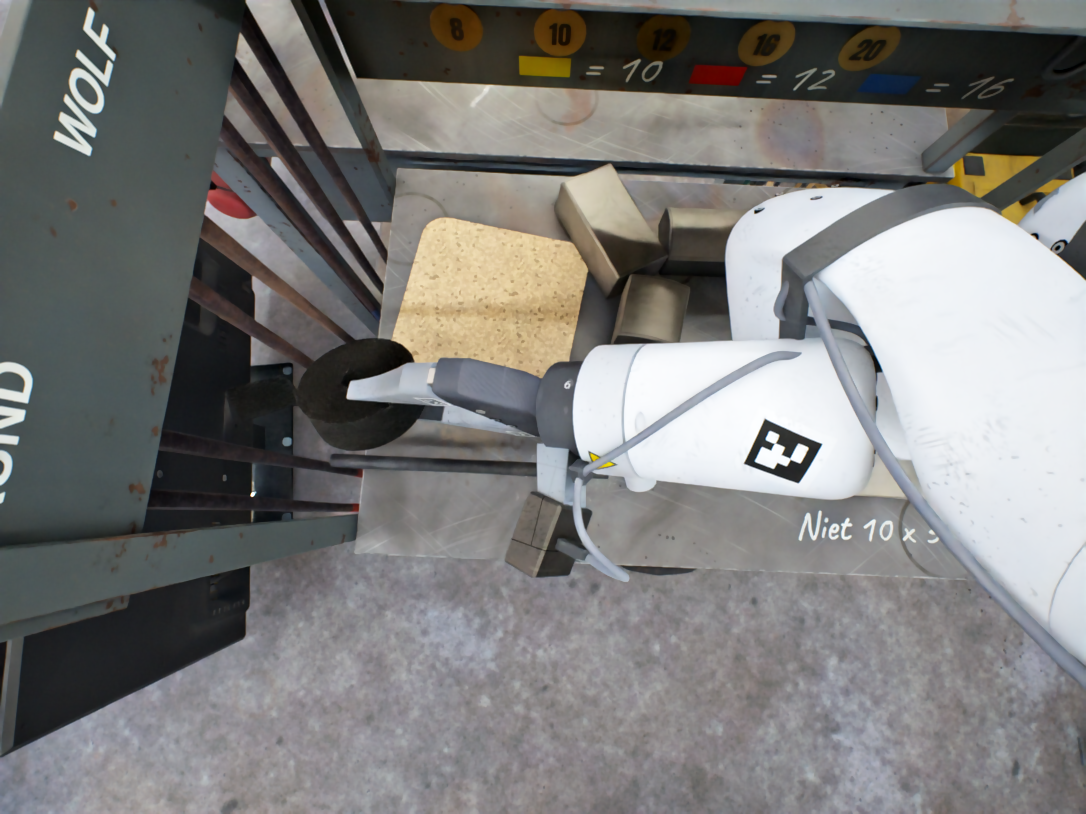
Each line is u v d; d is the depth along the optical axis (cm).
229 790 117.4
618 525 48.2
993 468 15.0
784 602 127.8
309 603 125.9
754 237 24.0
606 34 37.5
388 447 49.4
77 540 18.9
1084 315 15.6
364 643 124.2
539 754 120.0
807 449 20.1
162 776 117.8
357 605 126.0
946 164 54.0
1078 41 34.1
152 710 120.5
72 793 116.8
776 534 48.3
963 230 17.5
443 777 118.7
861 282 18.3
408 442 49.5
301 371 137.7
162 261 23.1
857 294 18.3
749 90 42.0
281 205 47.0
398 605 126.1
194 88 24.7
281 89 37.8
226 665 122.7
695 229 49.3
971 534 15.7
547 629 125.6
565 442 27.8
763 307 25.6
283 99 38.8
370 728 120.5
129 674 85.1
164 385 23.6
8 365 16.6
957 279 16.6
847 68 37.4
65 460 18.8
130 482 21.9
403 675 122.9
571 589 127.6
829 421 19.6
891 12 22.8
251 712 120.8
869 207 19.3
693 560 47.7
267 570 127.3
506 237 53.6
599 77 41.4
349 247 53.6
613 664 124.2
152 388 22.9
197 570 25.4
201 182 25.5
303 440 134.0
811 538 48.3
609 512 48.5
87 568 19.1
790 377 20.7
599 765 119.7
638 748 120.6
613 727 121.4
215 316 115.4
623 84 42.0
